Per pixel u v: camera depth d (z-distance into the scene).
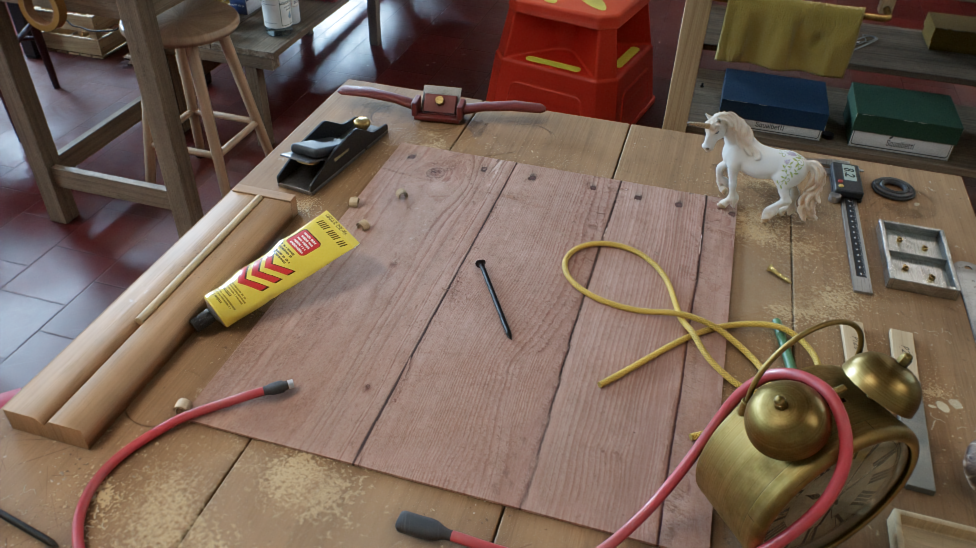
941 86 3.158
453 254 0.730
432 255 0.728
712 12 2.771
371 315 0.660
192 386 0.594
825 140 2.042
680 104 1.992
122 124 2.394
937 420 0.590
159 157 1.968
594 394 0.596
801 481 0.413
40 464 0.533
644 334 0.651
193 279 0.663
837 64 1.725
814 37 1.715
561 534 0.503
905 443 0.437
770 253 0.752
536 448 0.554
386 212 0.782
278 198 0.762
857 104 2.004
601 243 0.744
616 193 0.823
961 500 0.534
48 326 1.891
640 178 0.854
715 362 0.618
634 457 0.550
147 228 2.221
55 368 0.577
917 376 0.619
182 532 0.496
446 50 3.291
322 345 0.629
